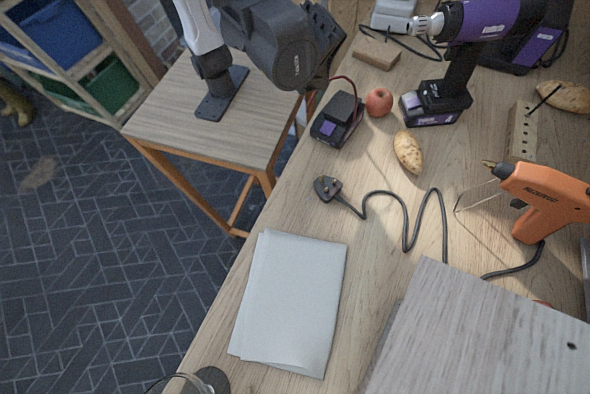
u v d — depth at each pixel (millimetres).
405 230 477
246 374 394
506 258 457
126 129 631
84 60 1564
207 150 592
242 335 415
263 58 241
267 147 589
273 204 522
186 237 1479
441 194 517
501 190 516
